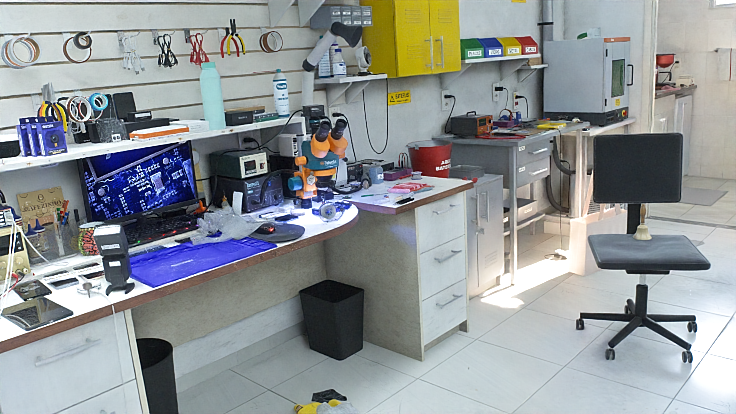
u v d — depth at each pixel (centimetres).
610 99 418.2
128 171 217.9
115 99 222.2
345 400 247.3
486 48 360.1
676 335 260.0
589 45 411.1
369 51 304.6
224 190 247.5
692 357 253.7
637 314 275.4
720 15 551.6
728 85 560.2
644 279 271.4
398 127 346.9
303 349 294.5
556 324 302.0
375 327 291.1
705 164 589.3
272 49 264.9
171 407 221.2
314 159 230.7
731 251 384.4
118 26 221.8
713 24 557.2
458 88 385.0
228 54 246.5
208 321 259.2
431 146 333.6
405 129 351.6
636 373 251.6
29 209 205.4
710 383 239.7
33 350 150.8
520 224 404.3
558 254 398.4
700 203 497.6
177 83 242.0
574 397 238.0
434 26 321.4
